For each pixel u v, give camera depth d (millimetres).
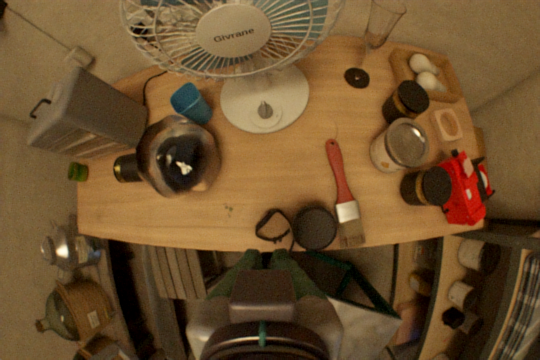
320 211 302
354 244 377
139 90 474
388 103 353
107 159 471
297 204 407
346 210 378
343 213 378
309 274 1243
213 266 1309
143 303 1047
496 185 582
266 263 609
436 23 282
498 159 555
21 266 362
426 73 336
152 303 1032
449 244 645
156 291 1033
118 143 375
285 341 68
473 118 695
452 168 290
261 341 66
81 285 622
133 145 417
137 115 406
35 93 306
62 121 203
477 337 495
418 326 940
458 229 361
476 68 381
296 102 400
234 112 412
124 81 488
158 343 1021
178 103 372
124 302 1066
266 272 108
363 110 405
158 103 460
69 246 548
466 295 502
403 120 293
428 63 337
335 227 301
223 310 98
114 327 719
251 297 83
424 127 387
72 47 250
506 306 238
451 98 353
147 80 467
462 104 375
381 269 1194
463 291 532
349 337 493
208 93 444
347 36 420
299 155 413
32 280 415
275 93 391
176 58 467
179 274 868
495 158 576
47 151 619
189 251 868
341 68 416
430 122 385
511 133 440
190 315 1304
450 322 538
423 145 292
